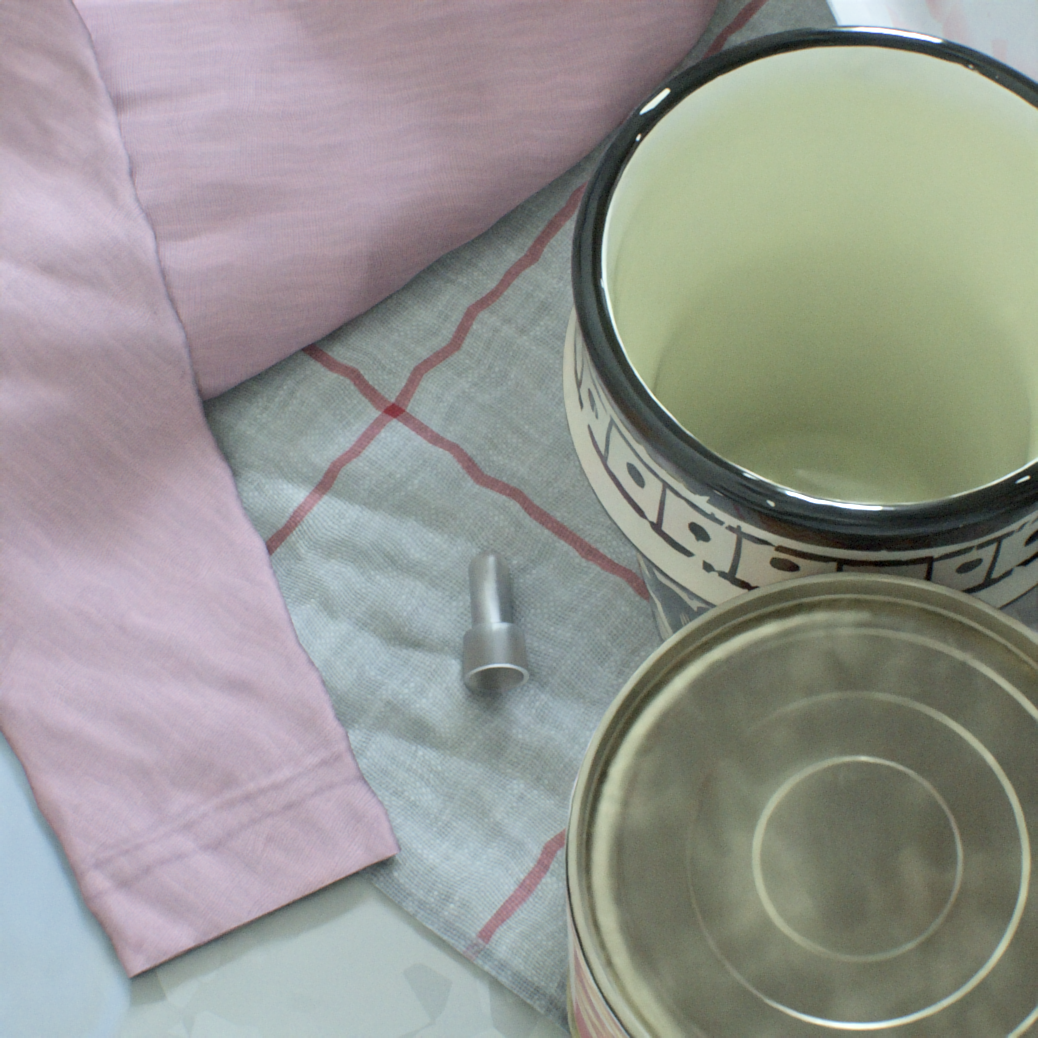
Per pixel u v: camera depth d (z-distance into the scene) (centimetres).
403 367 42.6
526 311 42.9
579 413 32.3
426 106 42.4
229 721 39.8
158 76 42.5
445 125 42.3
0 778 39.9
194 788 39.4
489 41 42.6
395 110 42.4
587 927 27.3
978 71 31.2
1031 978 27.3
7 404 40.9
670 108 31.1
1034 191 32.2
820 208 34.5
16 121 42.7
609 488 31.9
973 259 34.1
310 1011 38.1
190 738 39.7
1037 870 27.8
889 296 36.2
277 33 43.1
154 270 41.3
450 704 40.0
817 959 27.6
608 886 27.9
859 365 38.1
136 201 41.5
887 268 35.5
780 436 40.2
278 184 41.8
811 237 35.0
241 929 38.7
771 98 32.2
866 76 32.0
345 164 42.0
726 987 27.5
